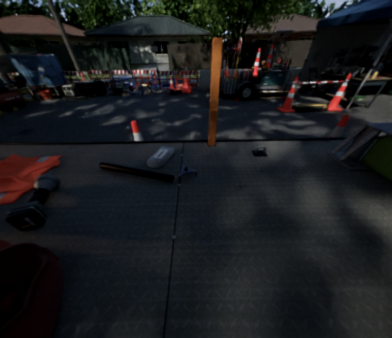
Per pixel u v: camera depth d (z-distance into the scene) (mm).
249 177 894
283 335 408
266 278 504
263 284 491
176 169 962
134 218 689
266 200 759
